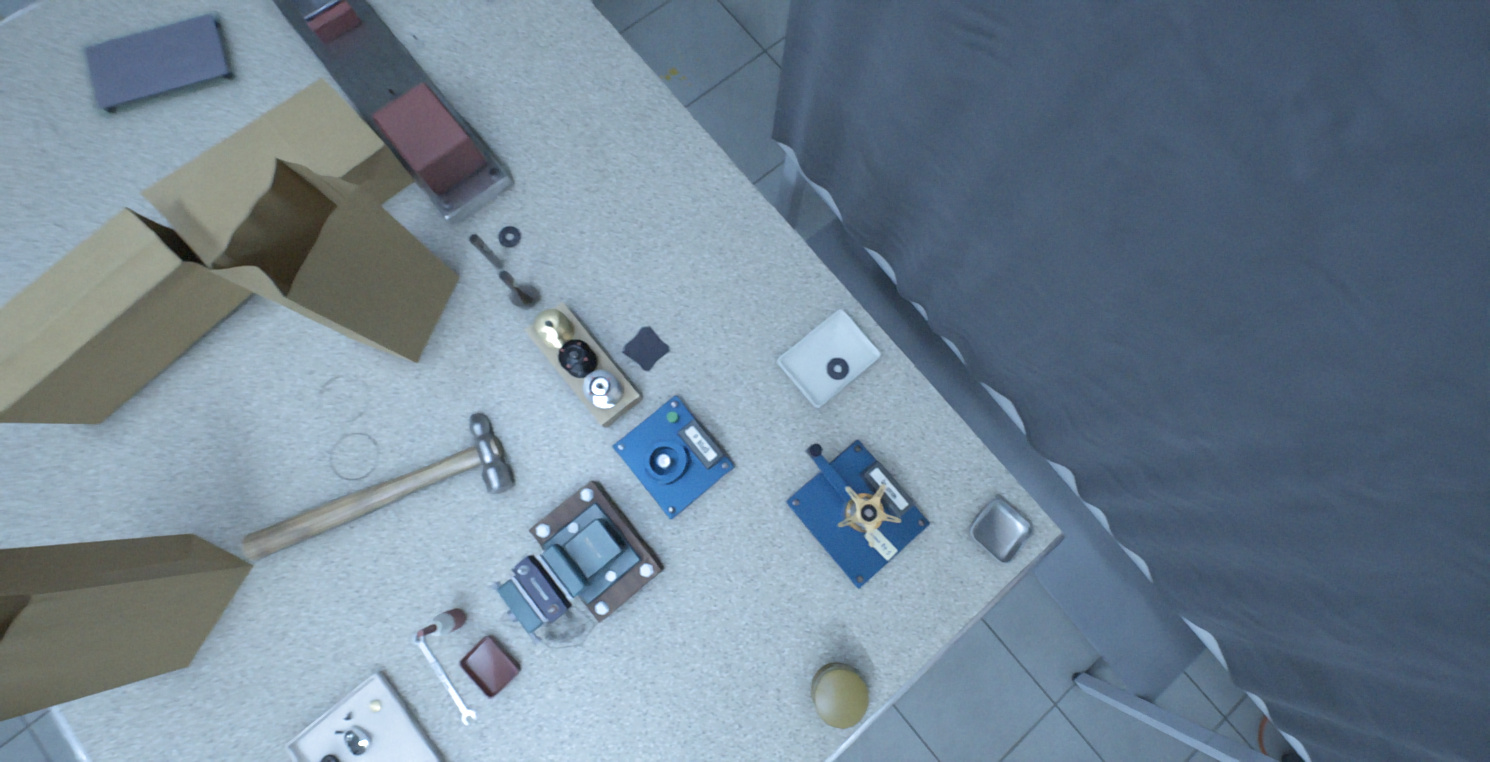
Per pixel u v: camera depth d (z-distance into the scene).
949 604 0.810
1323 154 0.361
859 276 1.499
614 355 0.849
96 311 0.693
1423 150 0.327
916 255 0.812
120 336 0.721
